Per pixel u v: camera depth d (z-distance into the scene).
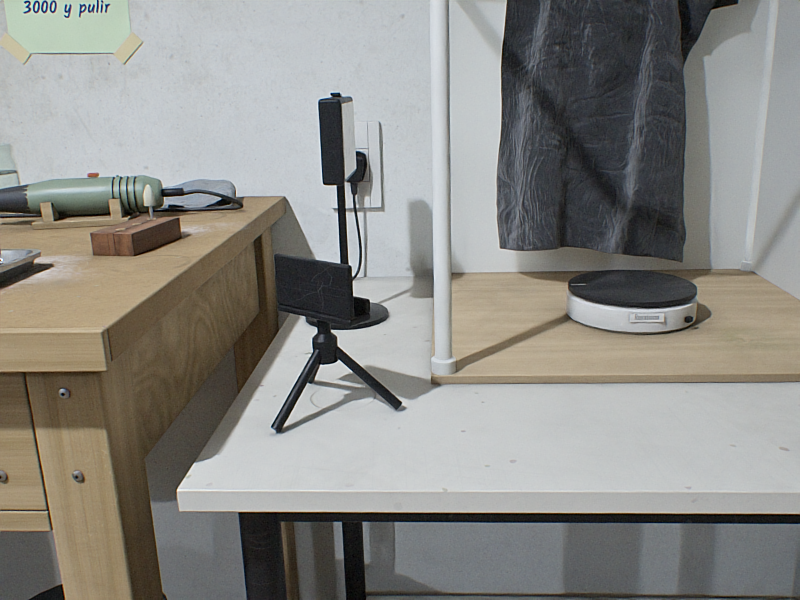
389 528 1.213
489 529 1.204
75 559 0.570
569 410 0.634
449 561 1.224
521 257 1.046
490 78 0.981
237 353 1.061
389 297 0.983
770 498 0.505
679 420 0.610
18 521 0.564
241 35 1.012
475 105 0.992
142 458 0.599
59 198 0.861
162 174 1.070
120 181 0.878
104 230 0.714
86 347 0.491
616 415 0.622
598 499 0.511
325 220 1.077
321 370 0.738
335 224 1.078
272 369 0.745
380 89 1.022
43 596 0.925
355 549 1.153
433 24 0.614
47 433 0.541
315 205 1.072
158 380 0.666
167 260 0.682
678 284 0.833
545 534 1.201
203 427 1.179
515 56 0.939
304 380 0.618
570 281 0.858
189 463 1.198
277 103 1.035
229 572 1.252
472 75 0.981
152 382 0.652
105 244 0.705
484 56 0.974
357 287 1.036
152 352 0.653
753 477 0.521
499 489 0.515
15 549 1.261
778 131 0.936
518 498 0.514
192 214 0.927
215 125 1.047
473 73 0.981
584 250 1.039
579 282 0.852
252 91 1.032
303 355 0.781
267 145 1.051
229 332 0.890
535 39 0.922
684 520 0.552
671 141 0.911
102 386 0.531
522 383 0.691
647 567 1.209
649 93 0.903
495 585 1.233
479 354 0.744
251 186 1.069
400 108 1.028
